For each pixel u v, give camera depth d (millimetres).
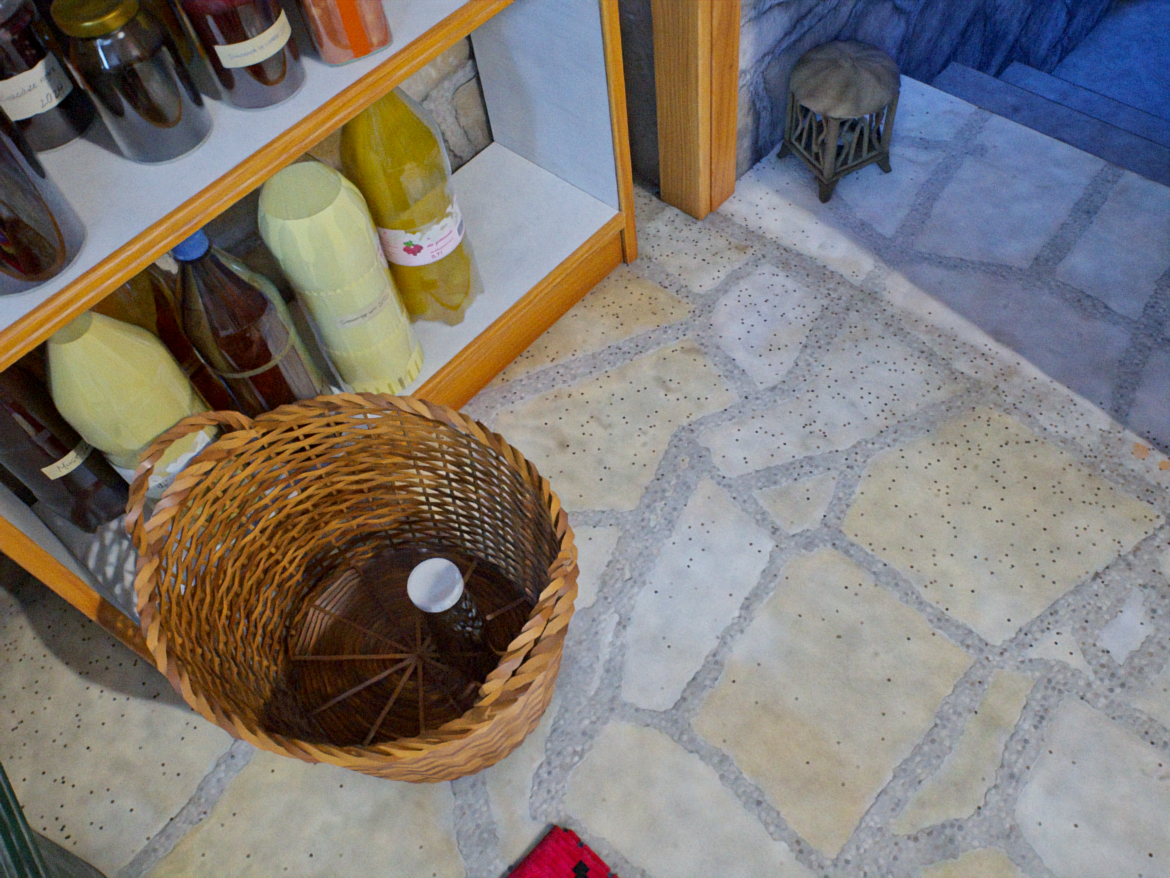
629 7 1162
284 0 875
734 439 1131
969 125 1376
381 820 936
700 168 1243
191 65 835
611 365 1204
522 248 1194
